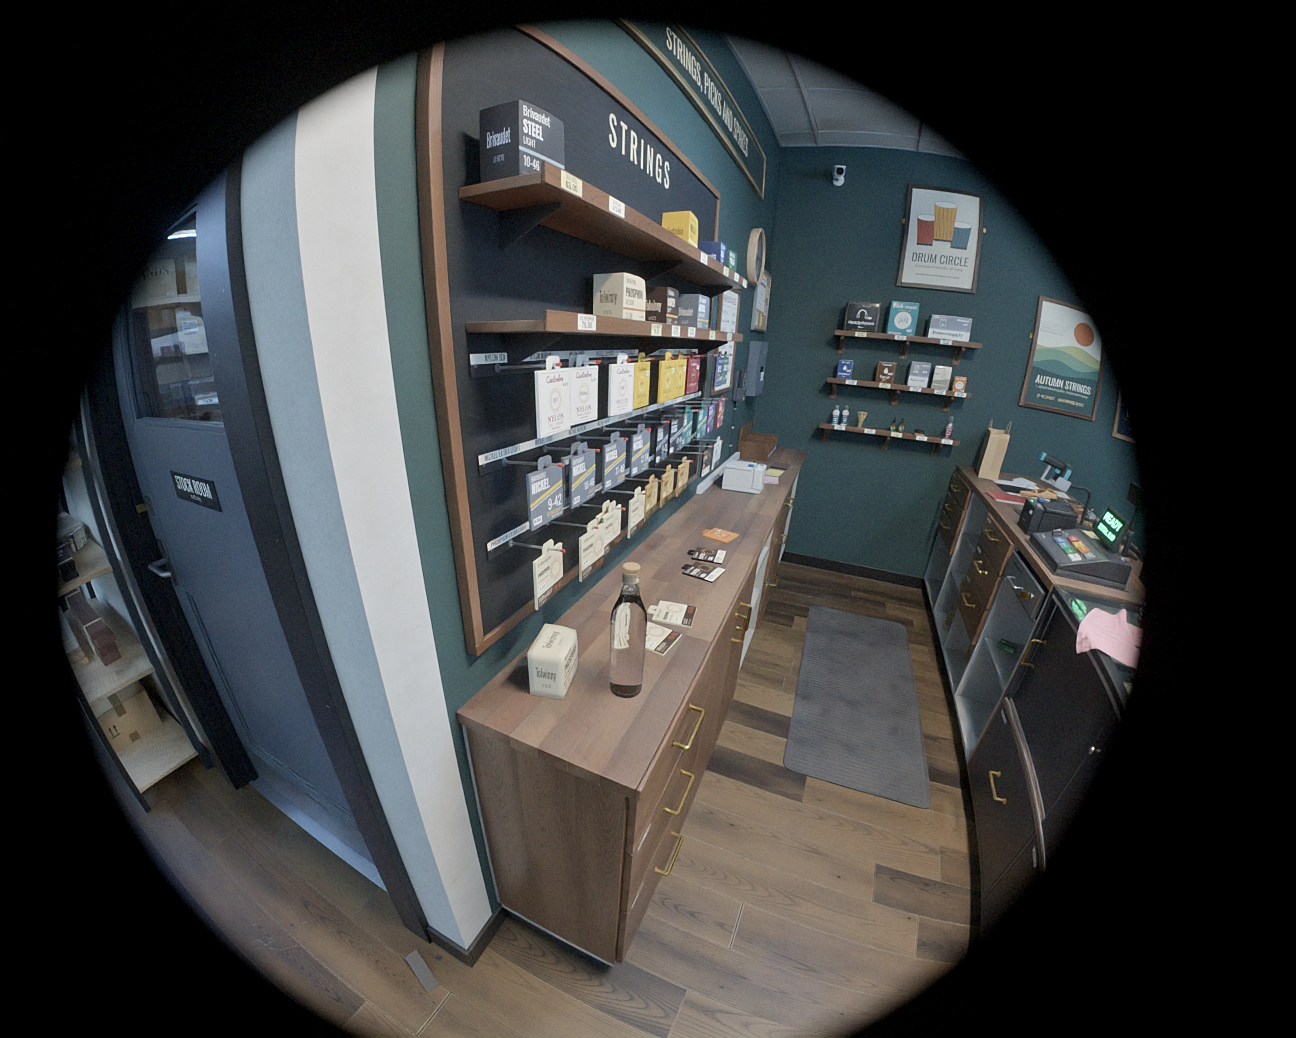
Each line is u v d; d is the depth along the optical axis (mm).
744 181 2062
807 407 3237
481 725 926
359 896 1371
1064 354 2377
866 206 2600
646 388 1176
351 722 882
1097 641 1067
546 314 665
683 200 1406
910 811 1671
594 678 1055
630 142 1044
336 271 540
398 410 680
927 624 2889
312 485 645
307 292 516
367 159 527
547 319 668
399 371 666
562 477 949
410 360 679
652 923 1342
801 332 3070
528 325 684
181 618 1411
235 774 1670
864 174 2526
